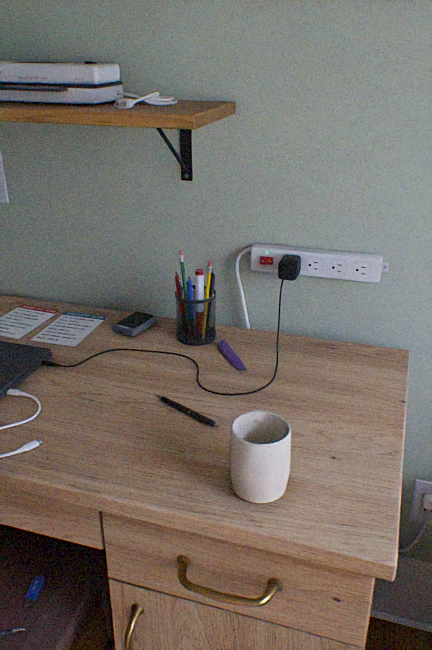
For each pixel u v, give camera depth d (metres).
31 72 1.069
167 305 1.357
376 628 1.479
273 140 1.136
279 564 0.782
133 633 0.936
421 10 0.980
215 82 1.125
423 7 0.978
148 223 1.287
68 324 1.285
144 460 0.872
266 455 0.752
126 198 1.279
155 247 1.306
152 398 1.022
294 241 1.204
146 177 1.245
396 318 1.204
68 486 0.822
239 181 1.188
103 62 1.175
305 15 1.034
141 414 0.978
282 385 1.059
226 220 1.230
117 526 0.848
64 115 0.997
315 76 1.068
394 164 1.088
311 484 0.825
